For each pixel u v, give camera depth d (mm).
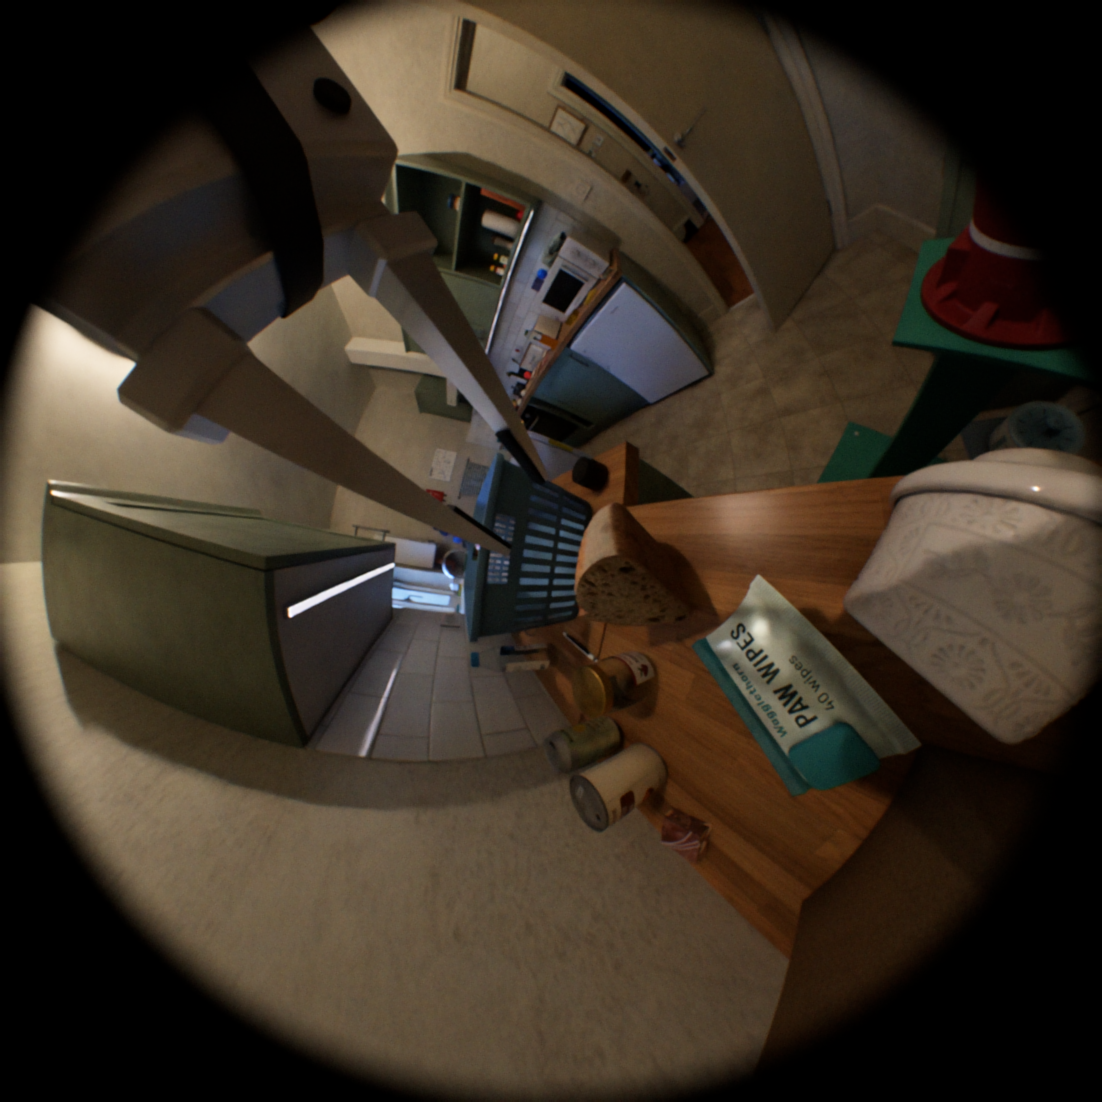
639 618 185
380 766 124
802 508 91
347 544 323
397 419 1893
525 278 684
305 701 112
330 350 683
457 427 2294
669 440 1160
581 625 366
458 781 153
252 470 429
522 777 187
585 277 506
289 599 126
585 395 1386
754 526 134
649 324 626
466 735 246
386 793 91
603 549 119
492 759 212
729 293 486
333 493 1519
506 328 1141
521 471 316
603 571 127
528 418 1790
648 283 515
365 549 377
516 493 305
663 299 570
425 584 1618
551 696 408
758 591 113
